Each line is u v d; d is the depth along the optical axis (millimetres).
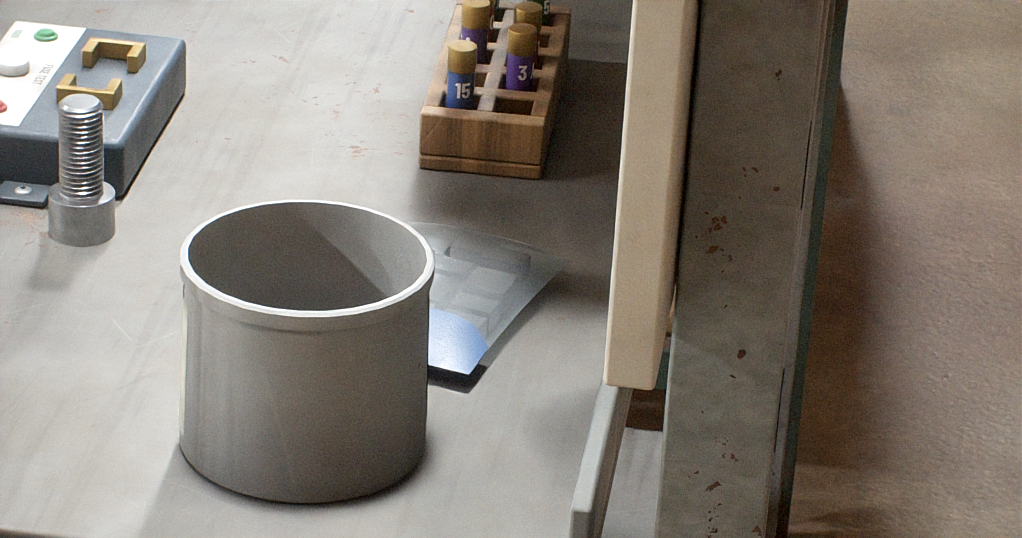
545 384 1282
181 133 1483
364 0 1647
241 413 1172
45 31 1498
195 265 1207
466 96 1456
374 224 1228
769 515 2563
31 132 1405
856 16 3949
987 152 3594
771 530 2569
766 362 1092
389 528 1174
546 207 1433
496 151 1453
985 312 3230
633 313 1023
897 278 3289
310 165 1459
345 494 1187
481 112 1452
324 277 1247
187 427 1201
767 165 1057
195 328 1177
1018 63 3840
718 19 1035
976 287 3281
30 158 1409
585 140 1502
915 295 3256
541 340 1316
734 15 1033
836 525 2831
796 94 1043
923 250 3353
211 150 1468
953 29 3928
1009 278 3304
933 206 3454
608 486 1206
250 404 1169
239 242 1228
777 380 1095
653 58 980
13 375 1263
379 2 1646
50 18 1601
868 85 3751
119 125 1416
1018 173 3547
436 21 1627
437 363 1271
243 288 1240
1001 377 3104
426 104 1458
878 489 2893
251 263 1237
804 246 2446
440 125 1450
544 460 1226
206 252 1214
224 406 1176
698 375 1098
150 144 1457
